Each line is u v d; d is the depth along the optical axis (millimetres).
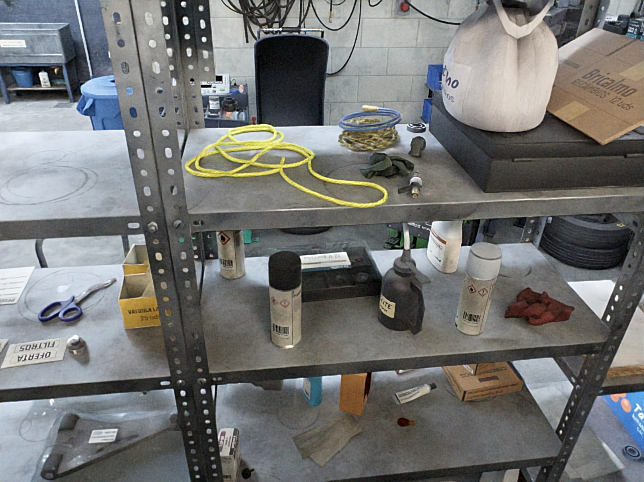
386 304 1065
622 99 871
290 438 1306
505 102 808
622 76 920
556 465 1297
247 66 3651
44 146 1009
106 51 6215
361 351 1032
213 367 985
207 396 1003
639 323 1436
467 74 841
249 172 927
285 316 990
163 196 767
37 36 5583
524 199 858
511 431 1339
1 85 5811
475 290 1020
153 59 663
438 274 1271
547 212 877
